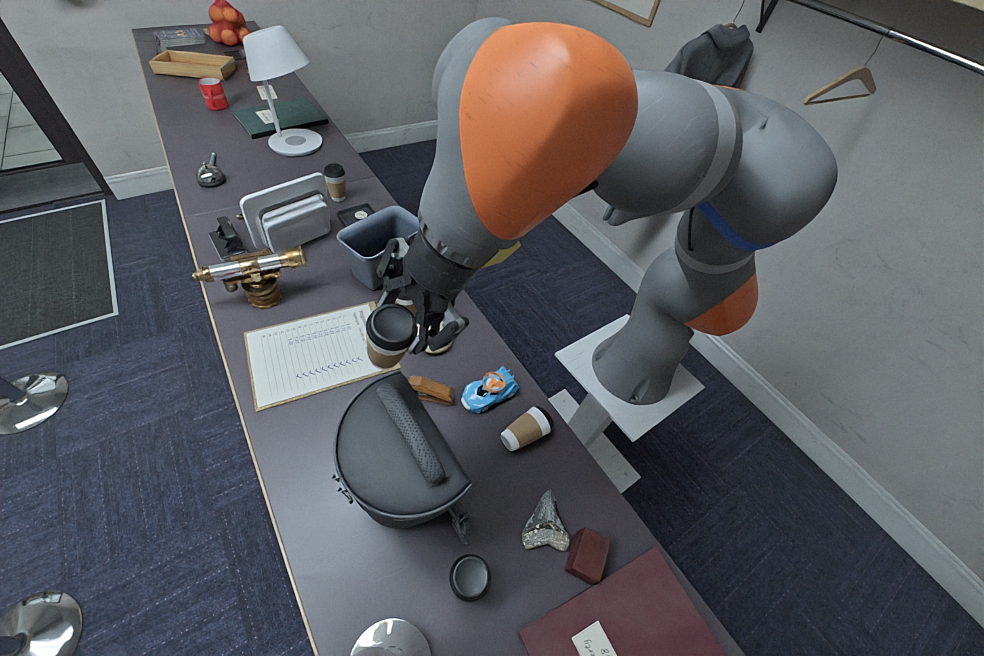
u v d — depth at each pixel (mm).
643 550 757
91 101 2120
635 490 1750
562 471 834
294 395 863
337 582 670
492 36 273
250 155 1401
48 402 1650
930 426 1507
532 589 697
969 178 1200
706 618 698
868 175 1407
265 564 1425
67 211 2387
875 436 1685
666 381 1083
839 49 1347
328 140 1519
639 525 785
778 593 1557
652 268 922
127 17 1964
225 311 981
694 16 1693
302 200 1086
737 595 1537
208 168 1247
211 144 1417
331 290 1062
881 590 1602
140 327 1958
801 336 1804
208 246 1109
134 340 1911
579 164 282
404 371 937
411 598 669
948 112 1187
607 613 671
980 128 1144
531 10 2427
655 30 1854
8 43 1837
